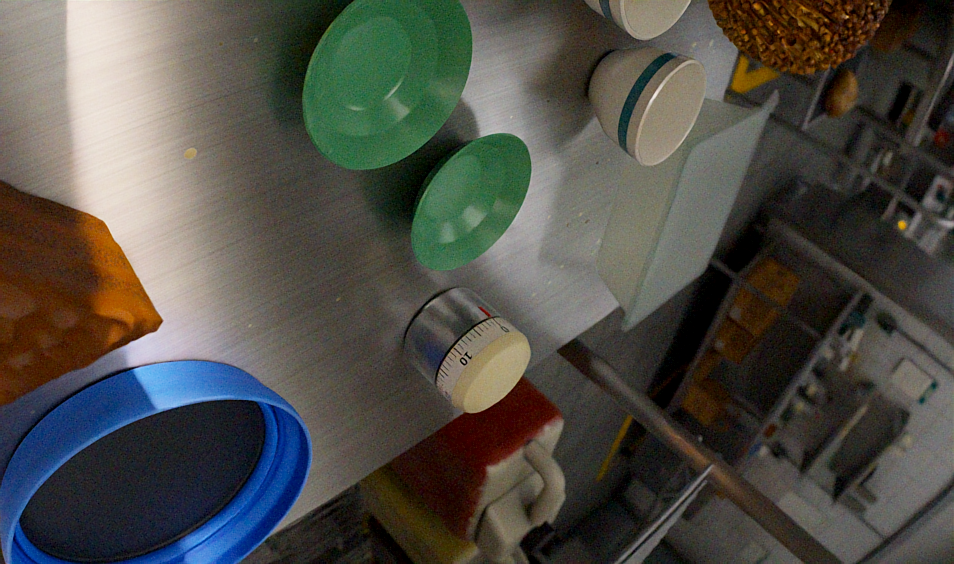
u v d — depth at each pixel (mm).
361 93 270
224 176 251
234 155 249
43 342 157
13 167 184
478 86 323
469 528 706
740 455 4072
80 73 184
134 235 236
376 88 274
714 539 5649
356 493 973
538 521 687
